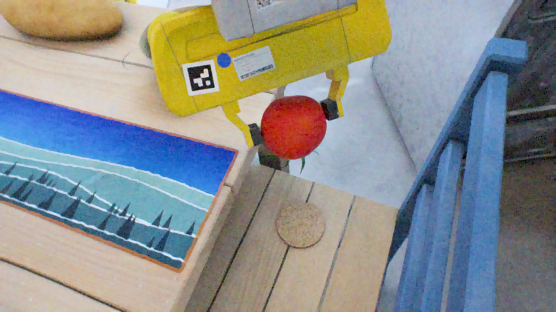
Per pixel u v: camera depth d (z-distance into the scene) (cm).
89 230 41.6
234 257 69.8
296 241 68.7
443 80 95.6
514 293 100.9
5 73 60.5
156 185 44.4
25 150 49.7
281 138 29.4
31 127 52.3
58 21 60.8
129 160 47.1
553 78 87.9
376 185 124.8
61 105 54.5
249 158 47.7
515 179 121.3
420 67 107.9
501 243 109.2
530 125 104.3
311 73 28.6
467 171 32.7
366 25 28.3
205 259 41.1
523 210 114.7
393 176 126.3
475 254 25.1
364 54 29.1
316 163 132.4
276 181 77.7
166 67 25.5
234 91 27.5
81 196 44.4
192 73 26.4
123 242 40.3
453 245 110.2
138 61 59.2
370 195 122.7
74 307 36.6
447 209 39.8
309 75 28.6
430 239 39.4
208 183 43.9
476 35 78.6
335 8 22.0
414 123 118.3
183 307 38.2
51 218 43.0
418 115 114.3
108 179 45.6
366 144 135.4
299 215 71.8
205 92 27.0
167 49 25.1
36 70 60.3
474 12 78.1
